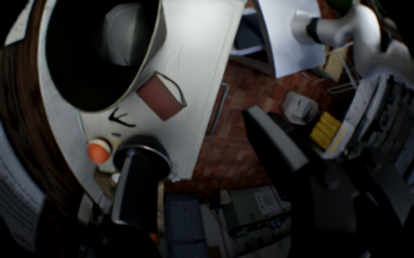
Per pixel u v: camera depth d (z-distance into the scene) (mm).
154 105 458
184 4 280
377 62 97
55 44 87
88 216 507
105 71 236
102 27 189
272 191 2919
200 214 2200
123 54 271
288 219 2793
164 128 550
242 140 1875
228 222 2470
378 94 597
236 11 311
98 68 220
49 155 278
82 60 173
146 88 414
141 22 235
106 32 206
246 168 2349
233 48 979
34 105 180
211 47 385
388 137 949
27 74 110
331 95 1632
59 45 98
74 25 108
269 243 2194
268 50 469
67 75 138
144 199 53
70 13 77
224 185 2597
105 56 242
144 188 57
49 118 274
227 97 1429
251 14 721
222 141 1819
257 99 1499
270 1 302
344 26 145
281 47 432
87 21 135
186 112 522
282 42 418
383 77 448
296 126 1915
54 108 297
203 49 386
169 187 2335
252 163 2284
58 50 101
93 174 670
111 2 149
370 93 601
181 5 281
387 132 972
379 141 1230
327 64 891
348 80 1467
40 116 220
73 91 151
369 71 145
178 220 2009
